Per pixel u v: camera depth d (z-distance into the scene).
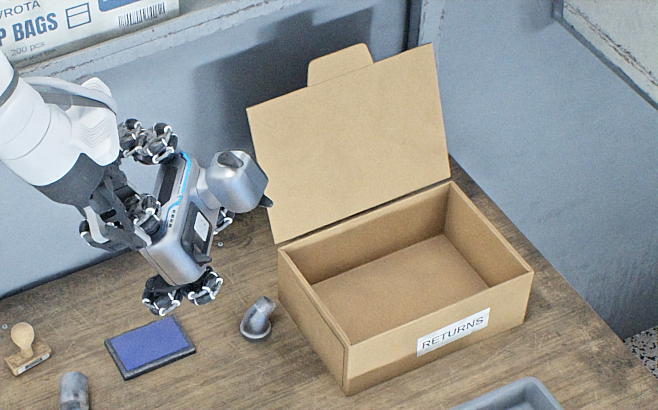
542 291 1.820
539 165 2.246
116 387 1.766
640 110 2.259
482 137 2.123
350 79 1.710
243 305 1.845
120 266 1.913
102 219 1.296
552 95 2.123
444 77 1.978
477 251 1.818
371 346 1.661
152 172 1.854
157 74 1.728
